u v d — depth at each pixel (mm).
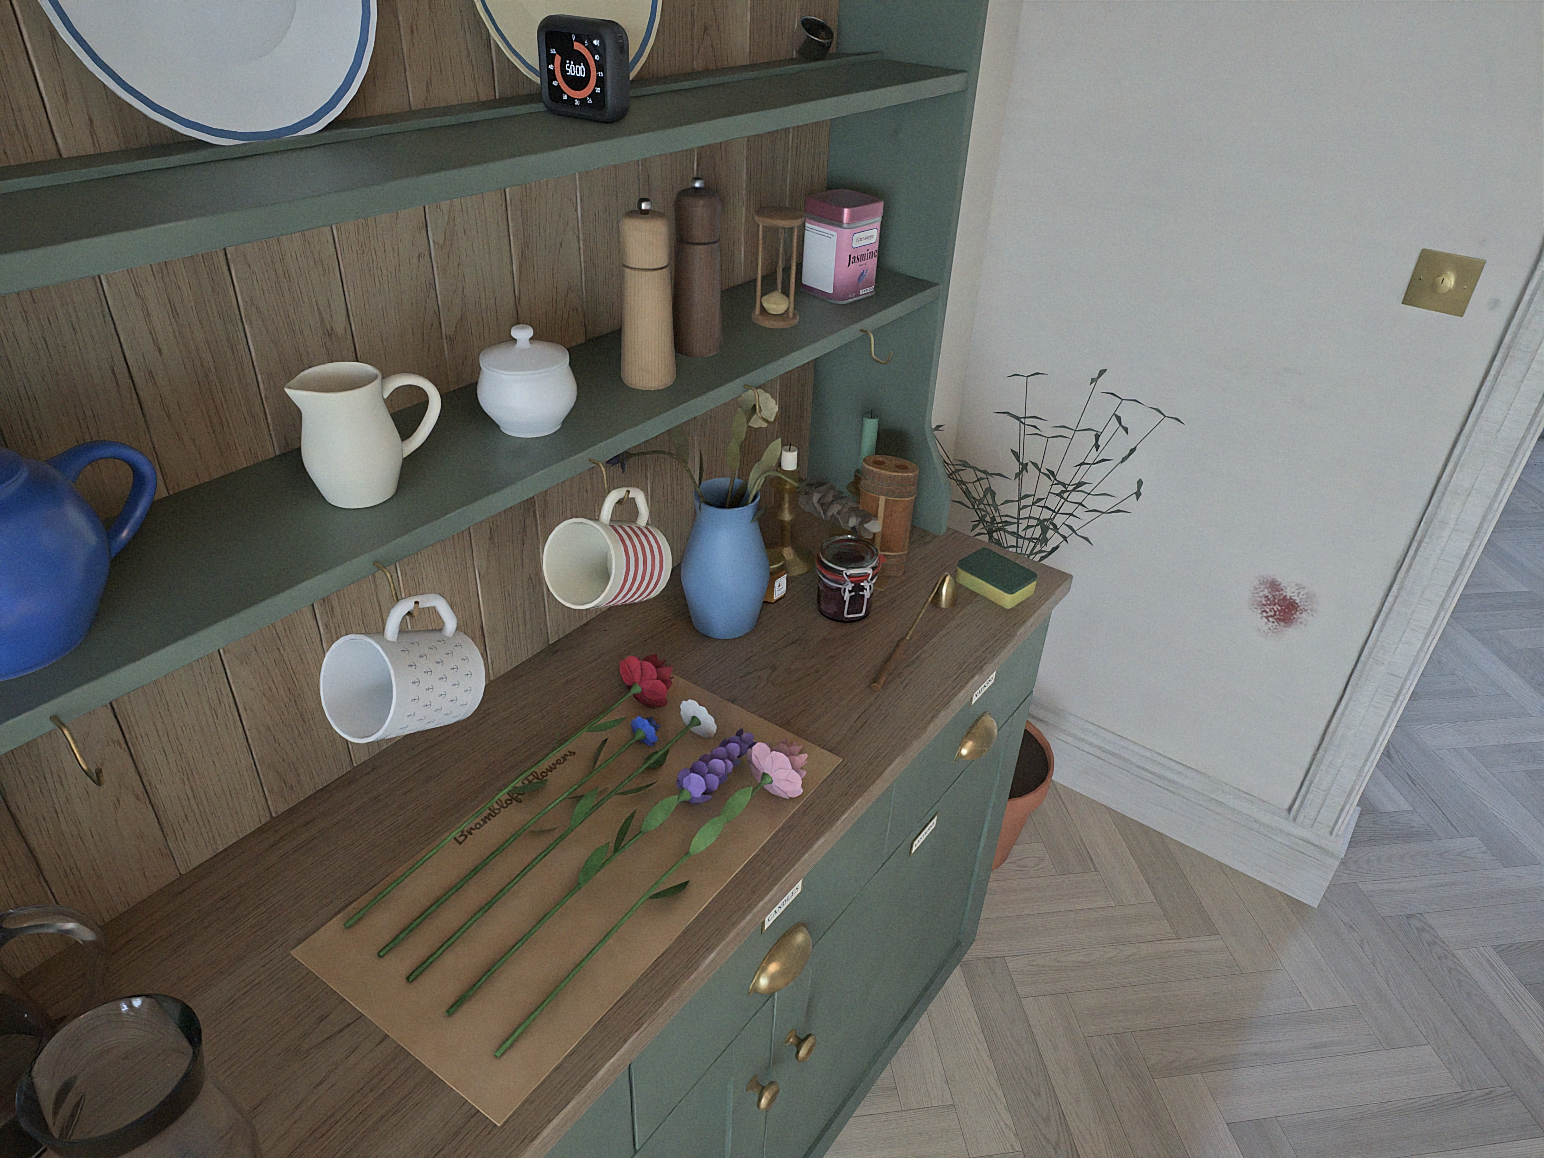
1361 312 1643
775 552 1380
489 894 968
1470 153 1476
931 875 1530
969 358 2094
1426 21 1443
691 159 1177
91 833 881
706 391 1047
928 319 1407
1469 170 1485
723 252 1284
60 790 845
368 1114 795
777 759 1048
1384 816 2365
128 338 762
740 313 1241
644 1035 870
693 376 1077
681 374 1080
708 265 1072
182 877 970
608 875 993
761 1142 1298
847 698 1231
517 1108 805
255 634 941
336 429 781
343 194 656
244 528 793
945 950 1791
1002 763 1602
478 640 1180
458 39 890
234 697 949
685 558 1275
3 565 589
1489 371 1574
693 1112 1069
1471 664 2868
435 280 961
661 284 993
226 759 964
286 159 714
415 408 982
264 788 1013
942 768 1347
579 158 800
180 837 954
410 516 819
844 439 1582
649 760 1095
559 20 842
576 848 1019
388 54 844
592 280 1121
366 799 1062
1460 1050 1883
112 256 562
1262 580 1926
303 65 758
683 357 1118
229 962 898
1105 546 2092
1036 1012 1906
